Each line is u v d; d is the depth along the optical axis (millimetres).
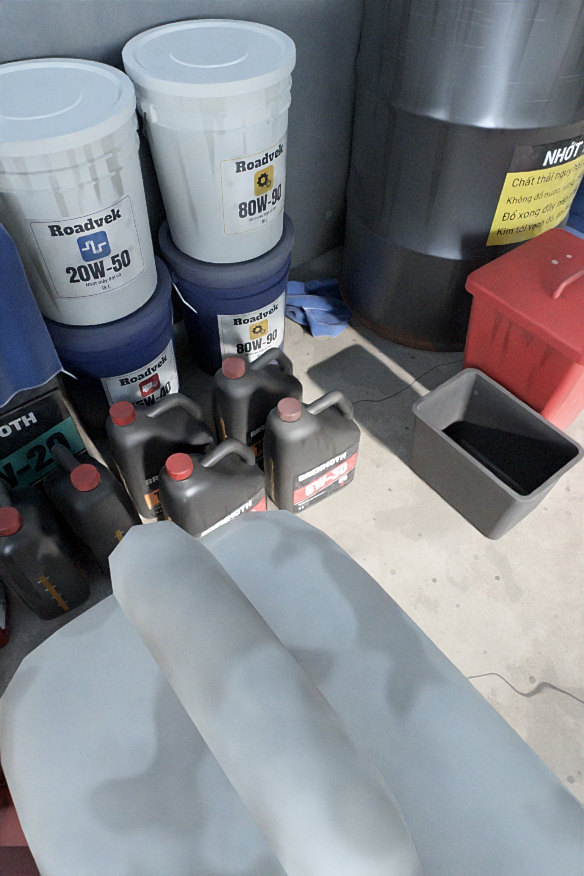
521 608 1135
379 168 1305
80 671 168
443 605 1138
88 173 886
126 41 1108
